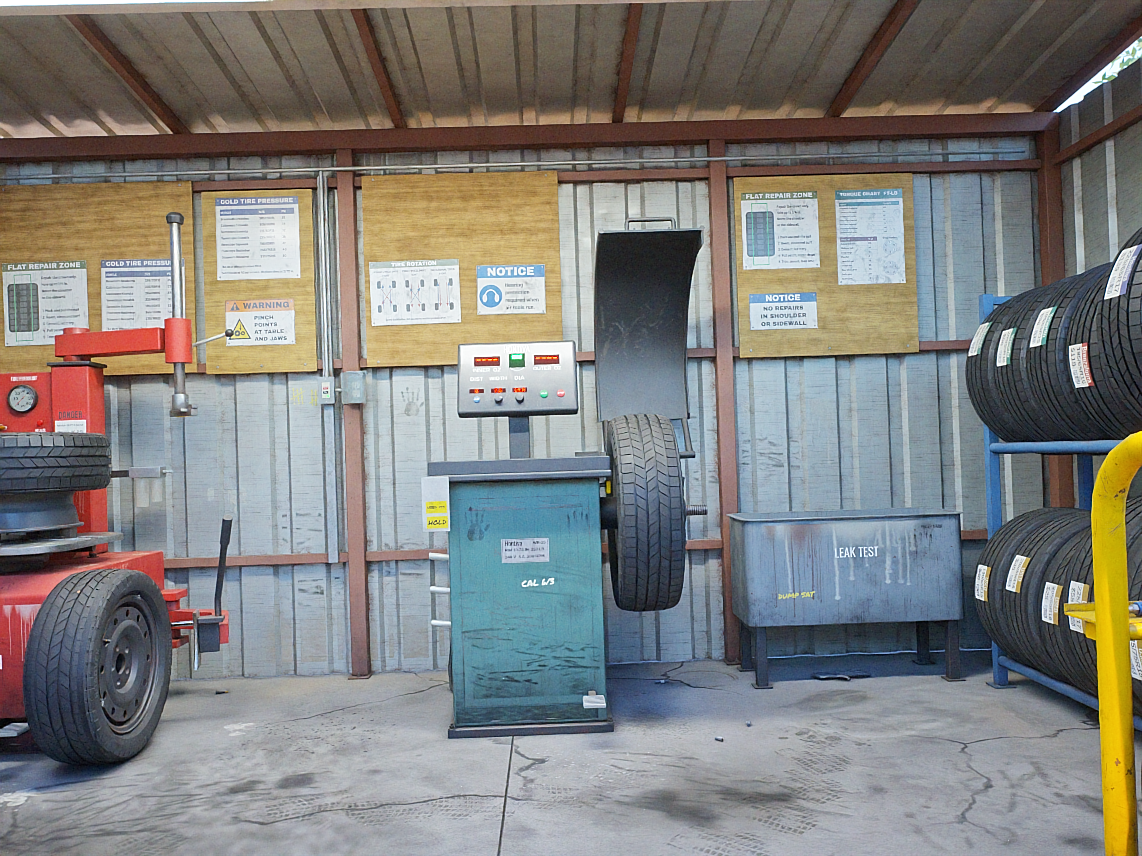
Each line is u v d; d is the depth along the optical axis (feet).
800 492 13.308
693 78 12.348
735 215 13.093
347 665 13.105
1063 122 13.055
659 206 13.248
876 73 12.245
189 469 13.052
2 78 11.722
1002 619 10.531
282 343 12.928
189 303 12.888
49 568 10.374
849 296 13.112
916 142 13.342
